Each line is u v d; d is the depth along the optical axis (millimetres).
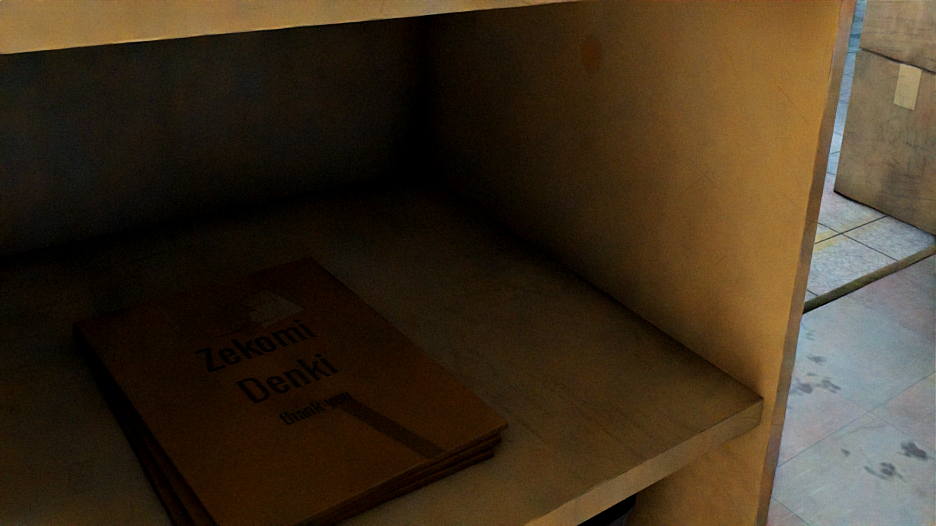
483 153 953
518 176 915
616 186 813
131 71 822
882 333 1736
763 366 716
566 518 599
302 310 737
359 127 986
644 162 783
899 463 1397
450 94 984
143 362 657
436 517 572
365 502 569
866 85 2235
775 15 667
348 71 960
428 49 1004
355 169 996
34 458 583
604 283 840
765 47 677
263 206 927
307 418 620
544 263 879
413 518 569
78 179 817
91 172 823
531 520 578
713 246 738
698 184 742
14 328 703
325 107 954
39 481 566
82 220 829
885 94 2201
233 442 592
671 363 749
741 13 689
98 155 823
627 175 801
